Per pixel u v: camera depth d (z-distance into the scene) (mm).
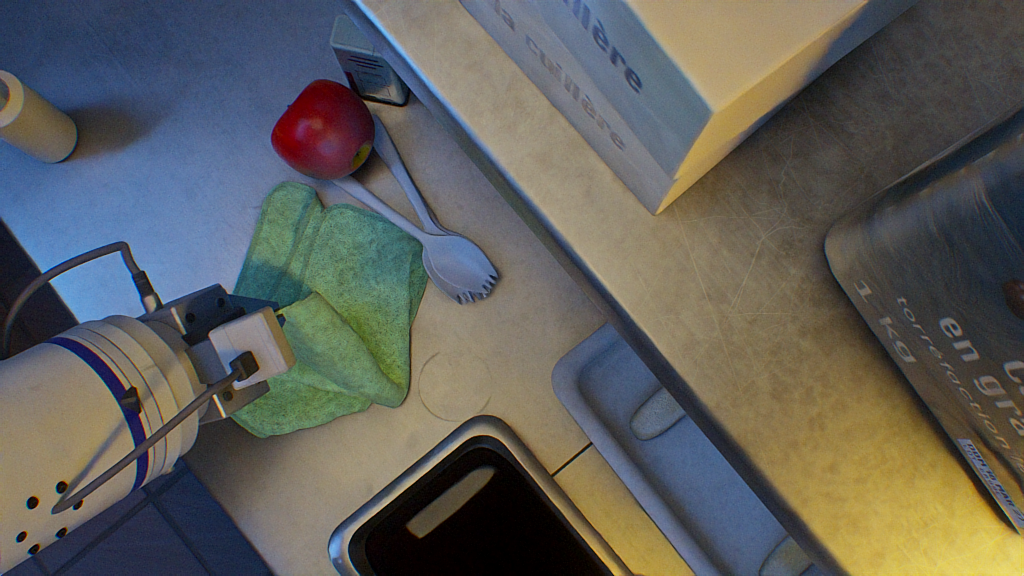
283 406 896
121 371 633
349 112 867
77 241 920
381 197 927
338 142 863
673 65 258
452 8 407
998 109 404
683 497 895
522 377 909
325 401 896
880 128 402
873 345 392
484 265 899
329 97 865
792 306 394
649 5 258
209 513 1777
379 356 896
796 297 394
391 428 903
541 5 323
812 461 387
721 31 258
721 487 896
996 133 254
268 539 891
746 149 401
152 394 641
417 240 911
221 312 714
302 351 840
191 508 1777
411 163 930
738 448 388
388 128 934
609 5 270
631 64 286
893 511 385
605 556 849
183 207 924
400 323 894
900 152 401
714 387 390
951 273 294
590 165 400
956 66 406
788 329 393
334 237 910
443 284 904
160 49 942
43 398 597
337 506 894
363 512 852
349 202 926
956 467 387
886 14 315
